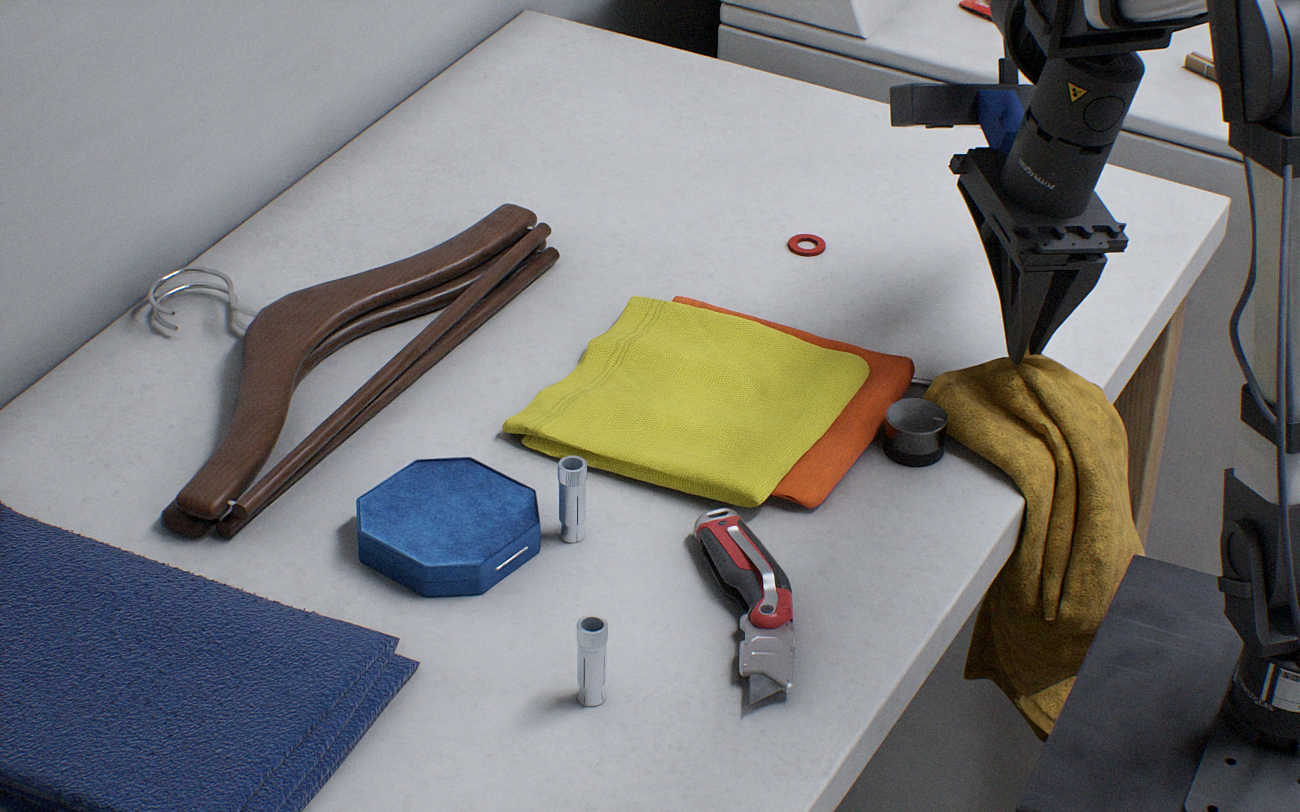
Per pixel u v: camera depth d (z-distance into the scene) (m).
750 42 2.056
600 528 1.512
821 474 1.537
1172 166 1.923
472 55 2.011
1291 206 1.238
